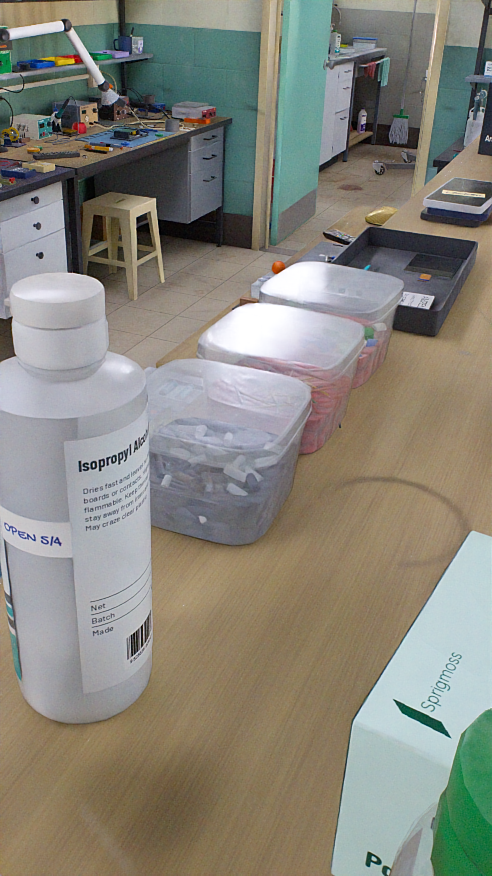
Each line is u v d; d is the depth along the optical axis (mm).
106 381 264
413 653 258
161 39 4728
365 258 838
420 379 598
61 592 281
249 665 347
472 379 602
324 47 5232
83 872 265
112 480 266
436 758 224
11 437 295
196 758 305
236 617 372
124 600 293
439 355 638
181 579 394
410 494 466
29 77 4133
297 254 2354
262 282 2033
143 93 4913
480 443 520
